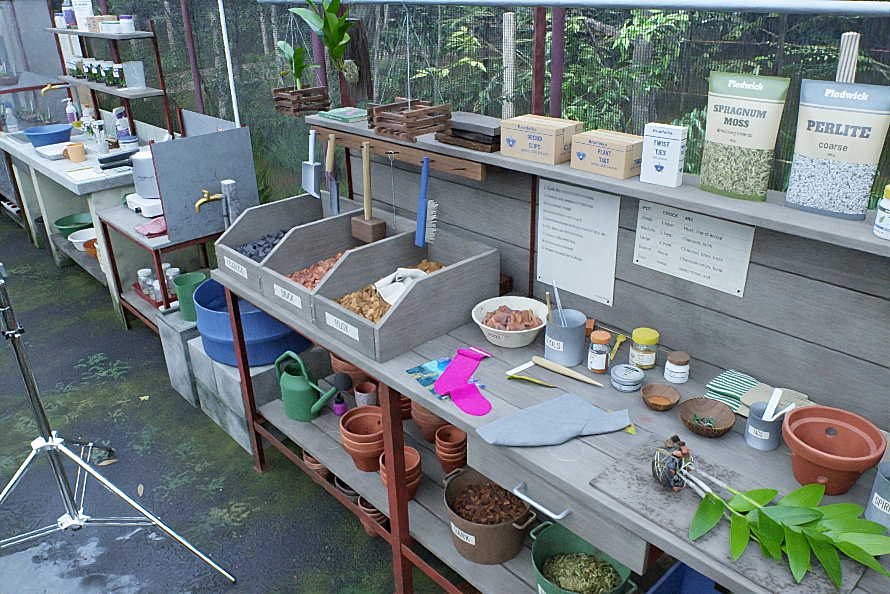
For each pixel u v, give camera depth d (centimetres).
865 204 130.5
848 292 144.2
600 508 131.9
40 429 213.9
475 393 165.3
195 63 360.5
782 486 133.3
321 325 197.3
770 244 153.5
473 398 163.8
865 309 142.7
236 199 310.9
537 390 166.7
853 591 110.1
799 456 130.0
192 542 240.5
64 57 494.9
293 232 220.2
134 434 299.2
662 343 183.5
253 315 267.4
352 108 247.6
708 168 148.6
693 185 155.5
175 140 303.5
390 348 180.7
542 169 172.4
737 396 156.5
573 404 160.4
